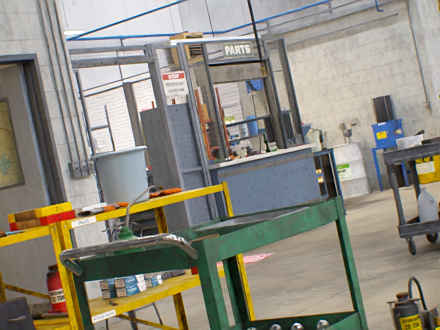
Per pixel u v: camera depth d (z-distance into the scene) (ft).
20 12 25.247
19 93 25.546
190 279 16.689
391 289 22.217
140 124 47.738
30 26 25.445
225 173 37.253
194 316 24.386
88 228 25.891
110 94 53.436
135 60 34.575
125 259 8.843
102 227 26.283
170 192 17.525
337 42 57.803
